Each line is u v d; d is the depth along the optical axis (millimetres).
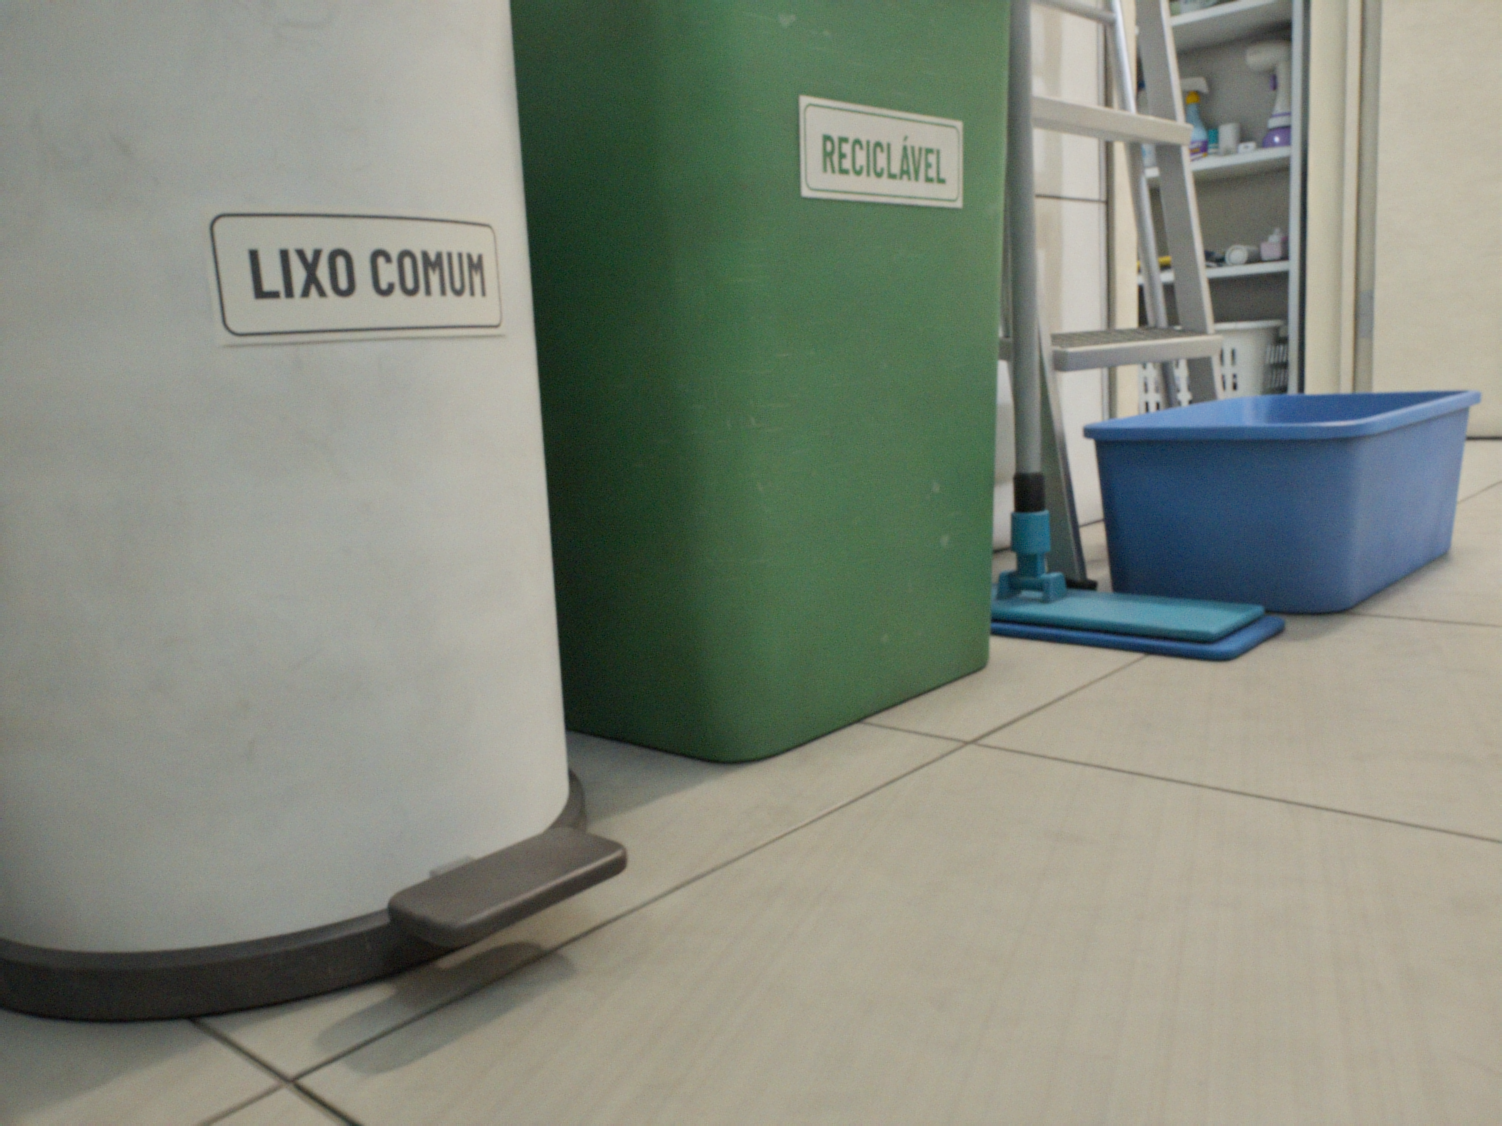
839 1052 445
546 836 546
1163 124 1347
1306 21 2667
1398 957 486
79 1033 495
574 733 851
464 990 508
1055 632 1011
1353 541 1039
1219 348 1417
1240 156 2786
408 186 502
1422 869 561
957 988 483
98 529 469
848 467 792
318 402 485
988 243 884
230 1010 500
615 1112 418
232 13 453
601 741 828
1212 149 2972
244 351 470
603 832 667
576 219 743
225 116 456
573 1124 413
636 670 794
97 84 442
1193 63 3101
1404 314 2355
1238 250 2853
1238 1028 444
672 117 680
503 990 505
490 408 550
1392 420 1040
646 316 721
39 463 465
